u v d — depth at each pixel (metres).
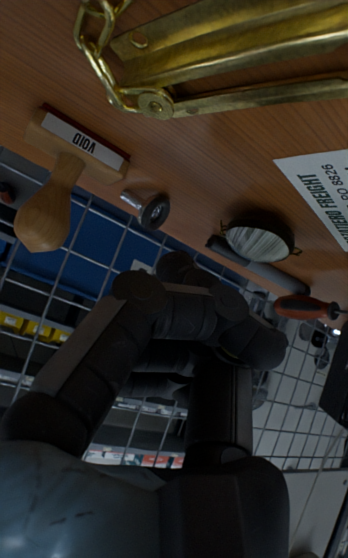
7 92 0.164
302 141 0.129
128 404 2.172
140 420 2.752
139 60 0.112
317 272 0.286
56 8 0.101
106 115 0.159
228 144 0.150
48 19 0.106
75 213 0.447
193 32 0.094
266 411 2.311
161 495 0.072
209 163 0.174
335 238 0.205
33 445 0.075
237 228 0.209
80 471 0.075
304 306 0.310
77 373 0.095
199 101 0.111
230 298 0.148
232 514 0.063
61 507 0.068
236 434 0.132
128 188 0.251
